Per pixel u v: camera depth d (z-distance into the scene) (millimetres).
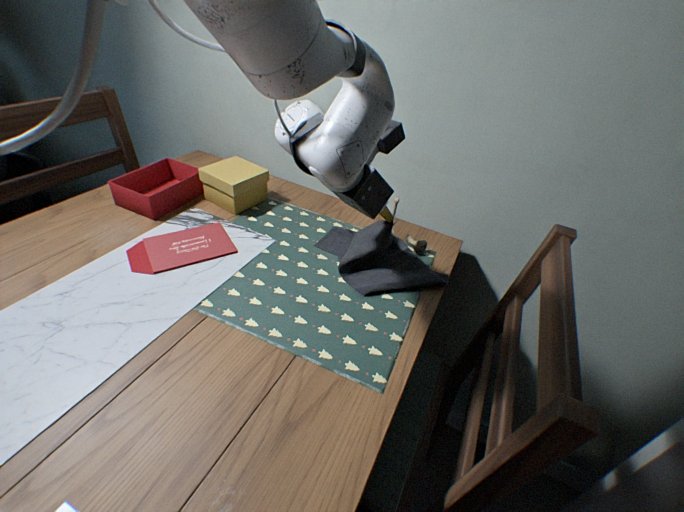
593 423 339
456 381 925
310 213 900
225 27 251
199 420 467
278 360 551
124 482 405
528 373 1026
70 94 158
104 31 1075
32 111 838
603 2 581
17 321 553
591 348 900
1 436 426
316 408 497
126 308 596
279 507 402
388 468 704
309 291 678
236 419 473
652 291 769
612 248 760
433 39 710
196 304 619
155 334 561
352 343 592
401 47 742
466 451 579
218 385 508
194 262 698
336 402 507
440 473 1155
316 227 853
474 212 853
